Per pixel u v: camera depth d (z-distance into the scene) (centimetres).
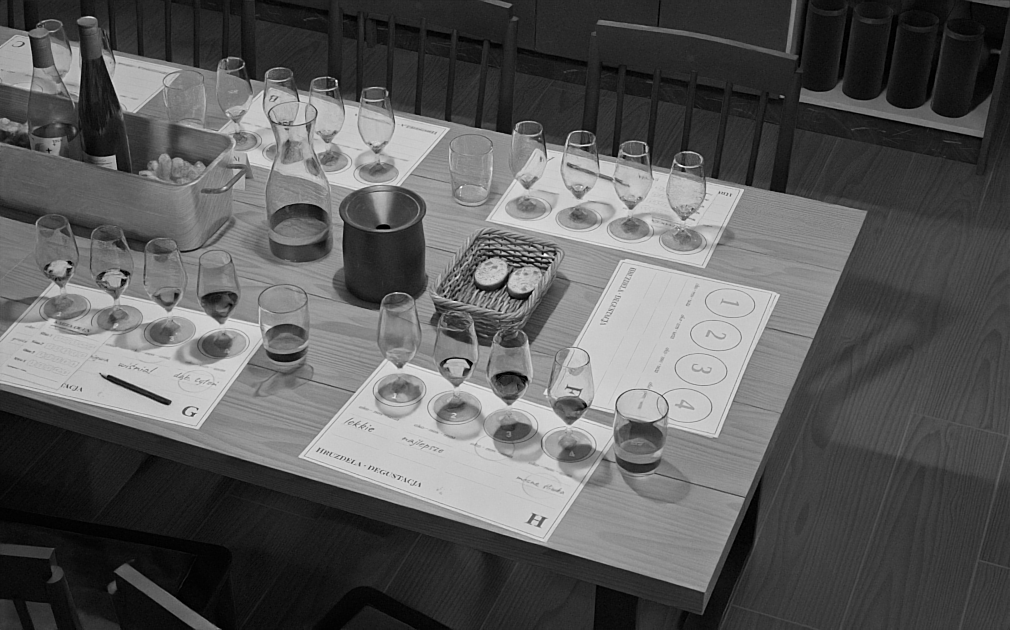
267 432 238.7
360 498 229.5
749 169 317.6
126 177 268.1
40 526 263.6
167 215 269.8
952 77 432.3
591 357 252.9
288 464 233.4
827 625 313.1
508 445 236.9
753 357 253.5
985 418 361.0
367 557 326.0
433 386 247.2
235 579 321.0
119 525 332.4
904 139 446.9
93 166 269.2
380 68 482.0
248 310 261.7
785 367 251.6
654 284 268.0
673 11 446.1
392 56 336.2
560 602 317.1
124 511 335.6
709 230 280.5
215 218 276.8
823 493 341.7
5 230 278.7
